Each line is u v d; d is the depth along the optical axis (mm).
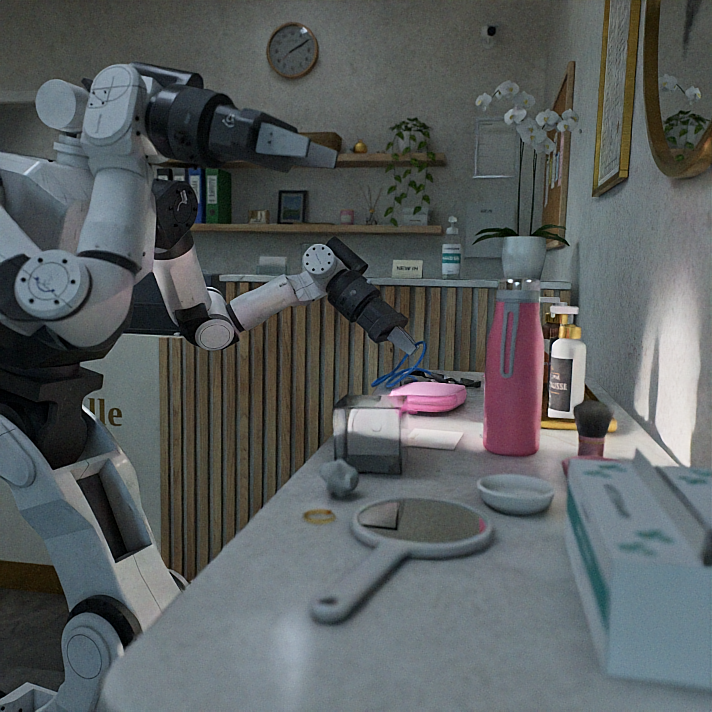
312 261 1424
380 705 378
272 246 4242
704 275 834
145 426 2304
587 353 1765
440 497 720
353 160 3834
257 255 4266
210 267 4333
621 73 1423
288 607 483
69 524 1064
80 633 1021
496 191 3957
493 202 3888
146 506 2336
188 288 1360
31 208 945
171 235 1247
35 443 1088
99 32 4300
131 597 1052
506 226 3889
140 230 832
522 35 3841
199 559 2320
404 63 3976
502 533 626
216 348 1439
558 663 422
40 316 750
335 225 3893
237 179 4237
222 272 4321
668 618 400
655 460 880
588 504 495
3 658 2043
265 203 4221
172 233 1248
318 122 4106
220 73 4185
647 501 503
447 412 1146
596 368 1611
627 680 406
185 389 2262
